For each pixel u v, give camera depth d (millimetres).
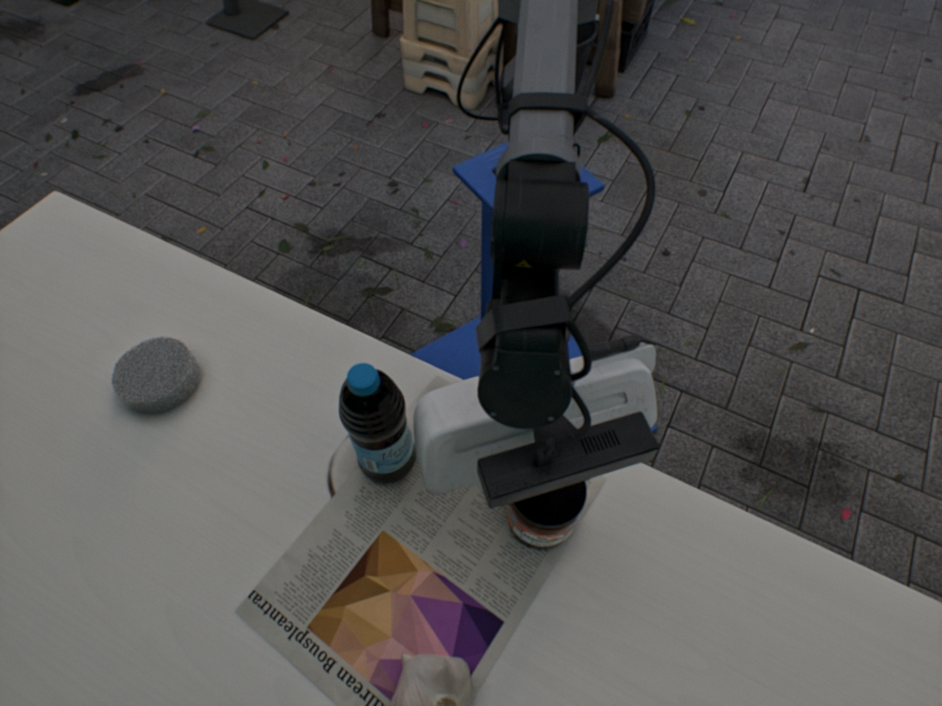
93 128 2130
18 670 509
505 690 493
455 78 2084
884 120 2080
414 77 2170
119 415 639
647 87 2211
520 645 511
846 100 2144
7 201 1932
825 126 2069
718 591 532
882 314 1631
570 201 355
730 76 2238
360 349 680
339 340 687
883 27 2391
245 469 603
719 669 499
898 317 1625
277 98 2214
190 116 2163
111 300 725
